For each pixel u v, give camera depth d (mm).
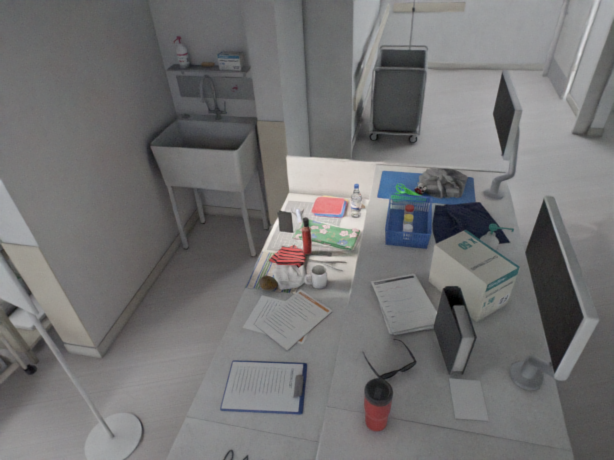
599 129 4852
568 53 5587
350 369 1521
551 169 4431
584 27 5171
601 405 2484
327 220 2603
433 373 1494
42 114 2241
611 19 4295
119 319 3019
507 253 1944
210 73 3232
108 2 2632
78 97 2469
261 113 3123
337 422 1375
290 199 2799
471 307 1649
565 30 5798
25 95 2134
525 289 1773
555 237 1177
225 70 3083
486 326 1638
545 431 1326
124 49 2814
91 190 2642
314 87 3642
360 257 1967
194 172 3152
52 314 2671
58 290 2496
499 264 1604
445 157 4717
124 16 2784
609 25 4325
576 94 5409
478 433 1330
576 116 4919
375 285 1803
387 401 1239
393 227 2120
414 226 2118
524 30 6306
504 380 1463
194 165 3108
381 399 1247
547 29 6240
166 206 3497
